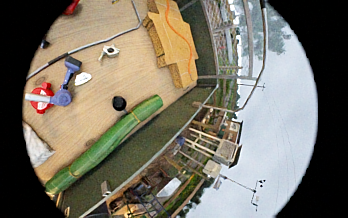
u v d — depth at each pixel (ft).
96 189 0.687
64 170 0.545
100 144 1.058
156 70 1.896
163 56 1.650
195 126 8.586
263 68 0.559
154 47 1.604
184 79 2.233
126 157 1.254
